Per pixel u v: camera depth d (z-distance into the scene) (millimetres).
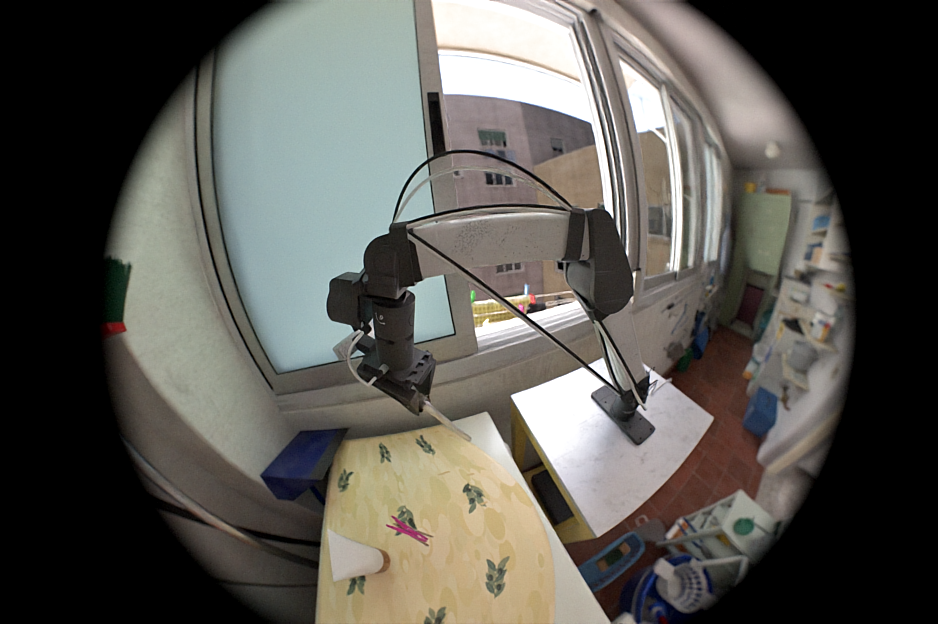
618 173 484
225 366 231
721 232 1056
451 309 467
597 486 237
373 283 199
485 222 193
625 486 214
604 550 360
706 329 1415
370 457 380
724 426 625
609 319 229
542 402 474
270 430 314
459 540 205
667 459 220
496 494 296
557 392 494
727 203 993
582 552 421
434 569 149
